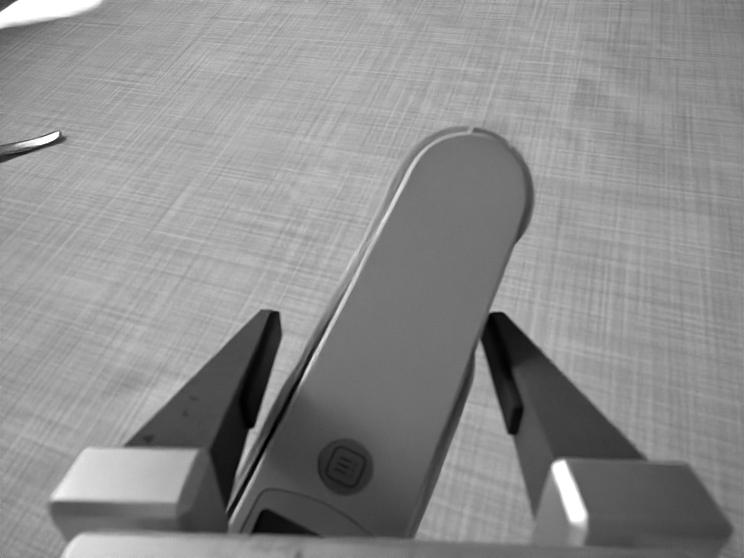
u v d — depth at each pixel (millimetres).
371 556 54
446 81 359
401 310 98
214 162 332
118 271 283
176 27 454
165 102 382
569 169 292
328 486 99
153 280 276
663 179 279
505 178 97
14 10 514
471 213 97
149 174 332
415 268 98
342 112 350
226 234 291
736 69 330
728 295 232
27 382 245
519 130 318
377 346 99
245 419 95
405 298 98
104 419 229
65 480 70
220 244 287
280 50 410
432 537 186
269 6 459
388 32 408
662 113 312
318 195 302
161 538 56
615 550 55
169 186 322
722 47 346
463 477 197
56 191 332
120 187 327
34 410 236
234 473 90
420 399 97
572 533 65
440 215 98
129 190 324
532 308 239
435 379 97
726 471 188
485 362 225
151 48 436
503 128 321
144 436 80
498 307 241
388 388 98
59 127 377
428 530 187
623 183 281
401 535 97
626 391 210
